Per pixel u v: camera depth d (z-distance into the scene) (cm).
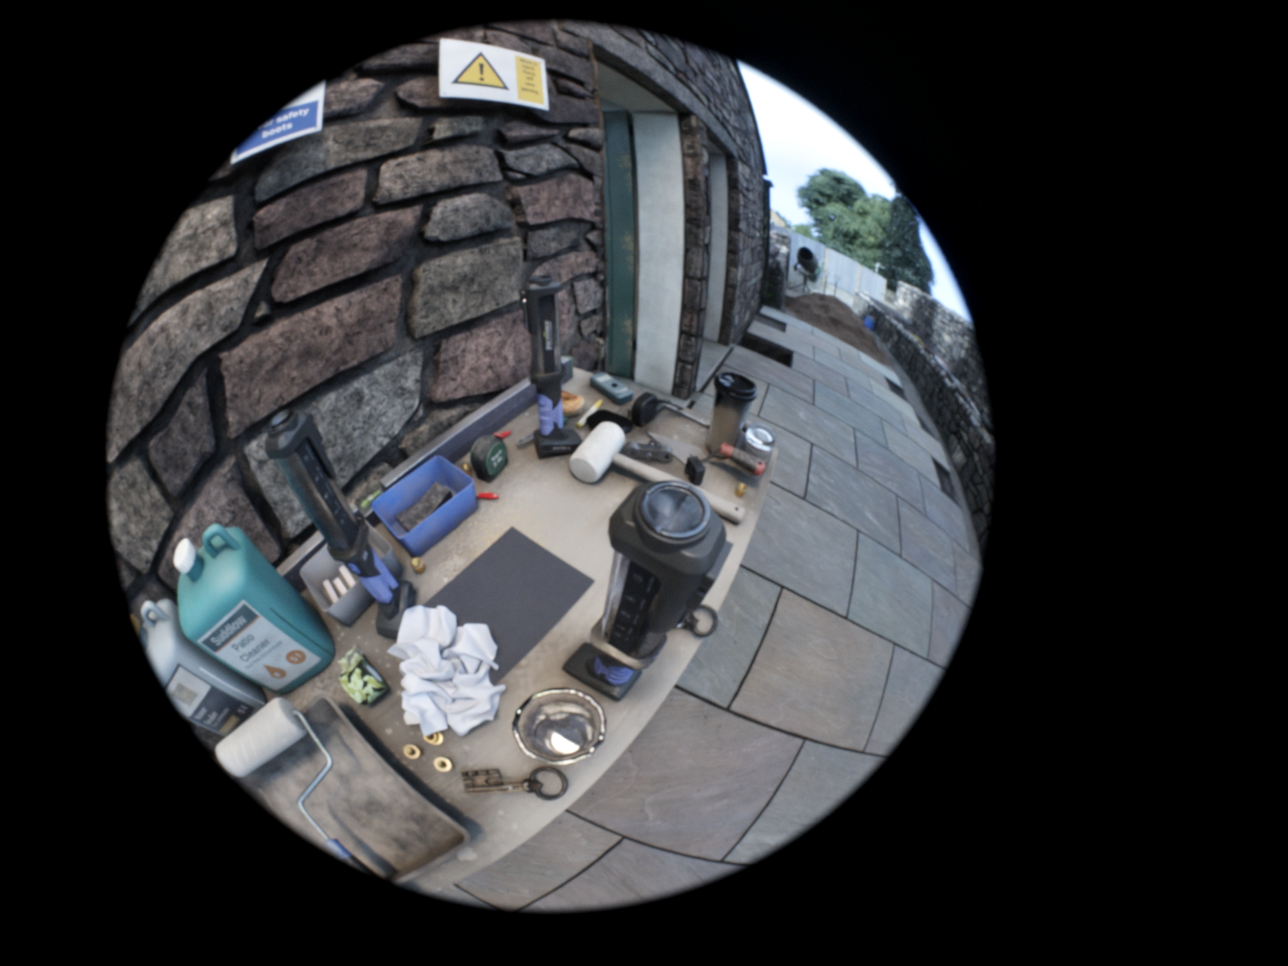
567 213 70.8
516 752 31.6
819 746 58.4
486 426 74.9
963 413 136.2
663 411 81.0
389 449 67.7
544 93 38.9
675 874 32.0
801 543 134.3
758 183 248.9
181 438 25.9
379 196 37.8
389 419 63.2
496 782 27.2
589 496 63.1
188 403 25.8
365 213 39.0
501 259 64.2
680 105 80.6
